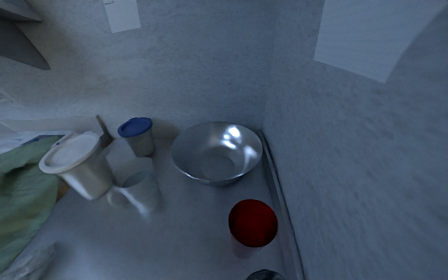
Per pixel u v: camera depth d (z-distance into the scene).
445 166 0.071
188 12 0.384
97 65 0.476
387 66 0.099
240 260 0.289
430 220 0.076
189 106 0.581
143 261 0.280
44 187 0.373
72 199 0.394
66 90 0.534
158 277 0.256
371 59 0.113
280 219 0.331
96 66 0.478
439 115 0.073
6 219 0.298
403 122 0.090
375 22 0.105
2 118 0.639
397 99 0.094
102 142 0.643
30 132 0.548
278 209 0.350
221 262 0.286
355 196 0.139
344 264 0.137
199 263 0.284
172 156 0.420
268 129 0.525
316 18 0.196
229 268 0.276
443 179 0.072
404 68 0.088
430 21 0.078
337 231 0.160
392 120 0.099
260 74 0.494
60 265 0.254
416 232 0.081
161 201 0.413
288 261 0.259
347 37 0.140
